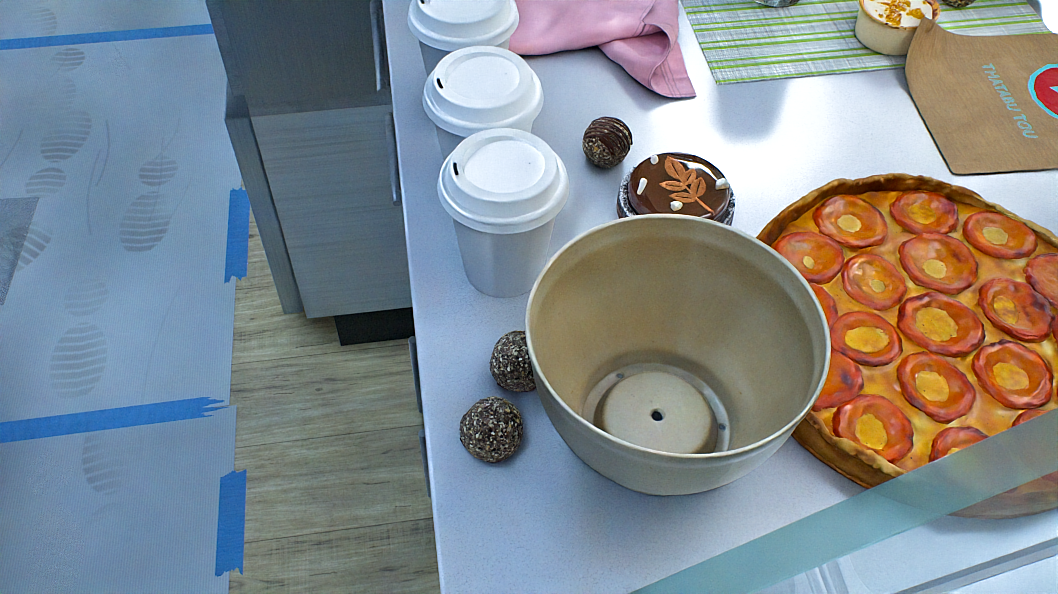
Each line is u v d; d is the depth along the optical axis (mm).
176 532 1627
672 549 535
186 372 1832
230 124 1413
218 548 1609
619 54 794
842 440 551
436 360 613
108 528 1630
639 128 757
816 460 572
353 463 1716
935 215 681
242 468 1707
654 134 753
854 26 843
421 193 708
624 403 576
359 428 1762
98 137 2245
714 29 838
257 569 1589
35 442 1732
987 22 850
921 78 795
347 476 1700
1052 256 654
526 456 571
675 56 805
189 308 1930
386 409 1788
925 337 610
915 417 575
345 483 1691
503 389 600
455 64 652
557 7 847
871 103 780
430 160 730
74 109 2306
